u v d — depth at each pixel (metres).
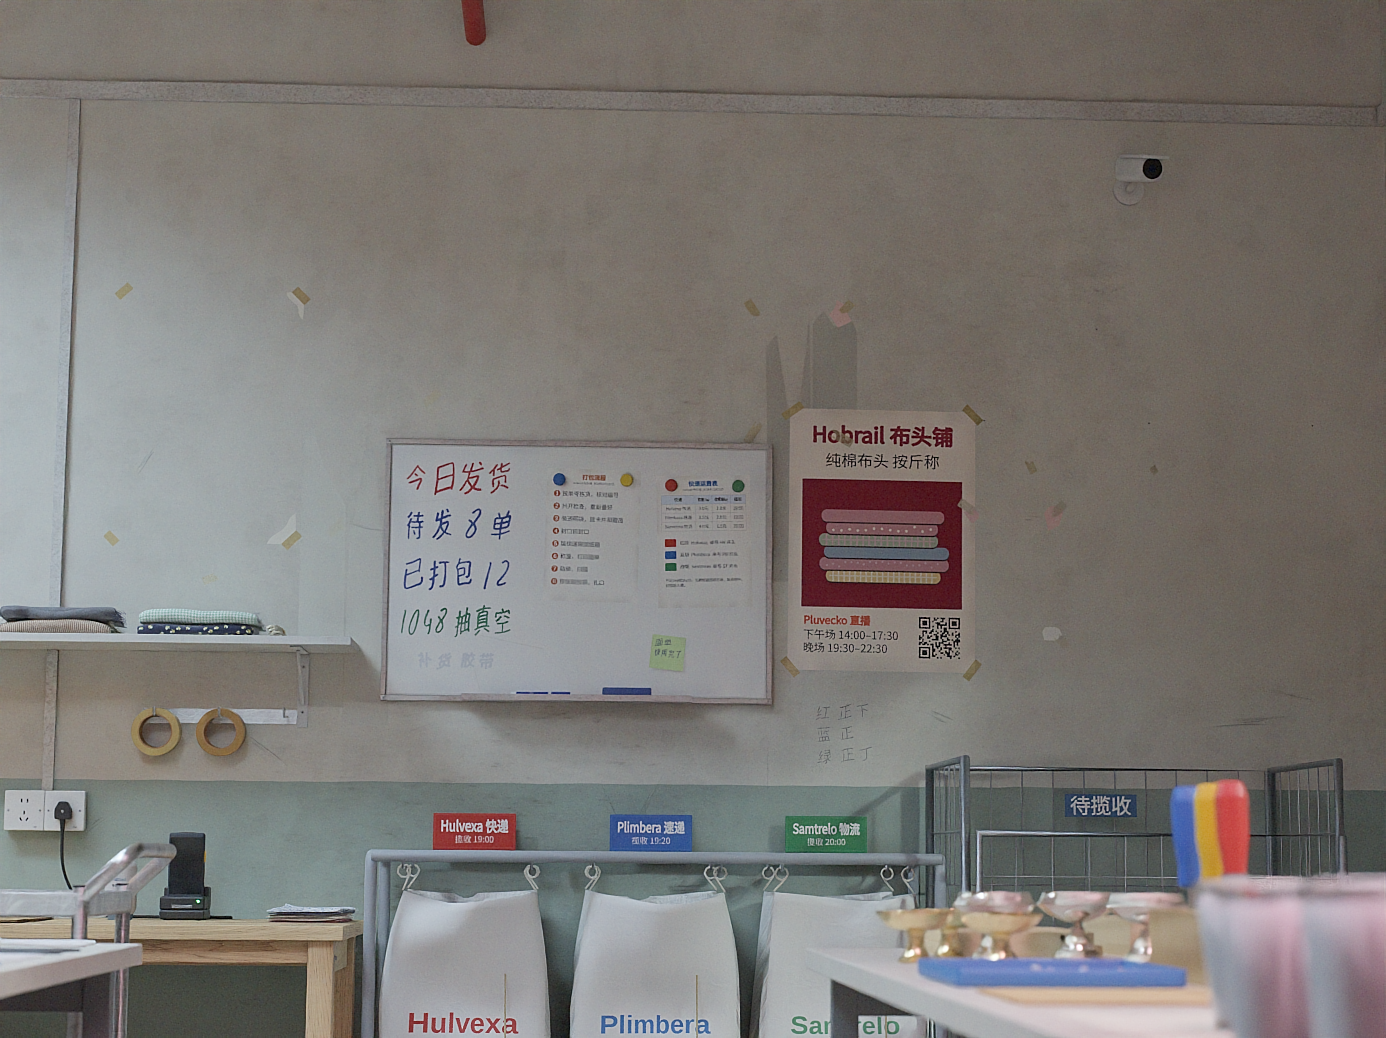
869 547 5.760
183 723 5.637
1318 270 5.896
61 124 5.800
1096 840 5.699
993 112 5.887
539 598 5.698
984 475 5.795
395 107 5.842
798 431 5.788
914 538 5.768
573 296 5.804
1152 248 5.884
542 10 5.889
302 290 5.777
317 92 5.818
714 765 5.681
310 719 5.652
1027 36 5.936
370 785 5.639
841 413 5.798
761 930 5.534
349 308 5.776
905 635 5.738
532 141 5.847
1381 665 5.782
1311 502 5.823
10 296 5.743
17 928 4.978
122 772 5.617
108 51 5.828
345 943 5.473
